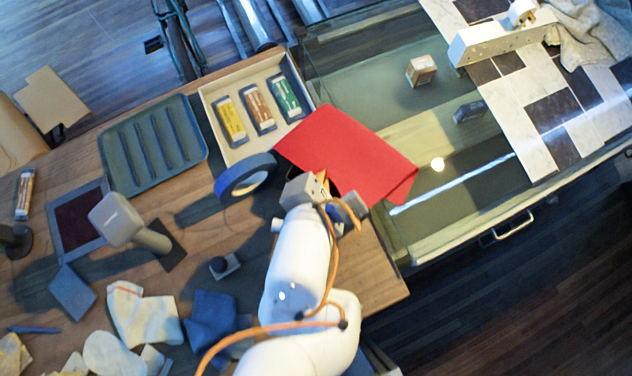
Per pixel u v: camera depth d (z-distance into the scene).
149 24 2.033
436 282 1.691
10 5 2.091
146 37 2.009
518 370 1.584
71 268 0.751
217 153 0.832
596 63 0.854
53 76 1.713
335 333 0.443
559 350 1.605
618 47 0.841
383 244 0.786
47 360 0.706
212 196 0.807
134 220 0.606
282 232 0.538
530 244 1.737
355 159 0.746
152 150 0.828
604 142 0.798
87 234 0.776
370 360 0.918
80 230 0.778
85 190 0.802
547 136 0.798
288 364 0.375
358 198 0.542
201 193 0.808
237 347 0.720
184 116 0.850
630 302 1.660
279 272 0.469
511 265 1.711
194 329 0.707
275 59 0.861
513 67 0.842
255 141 0.836
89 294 0.734
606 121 0.812
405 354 1.608
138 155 0.824
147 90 1.921
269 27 2.024
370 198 0.714
